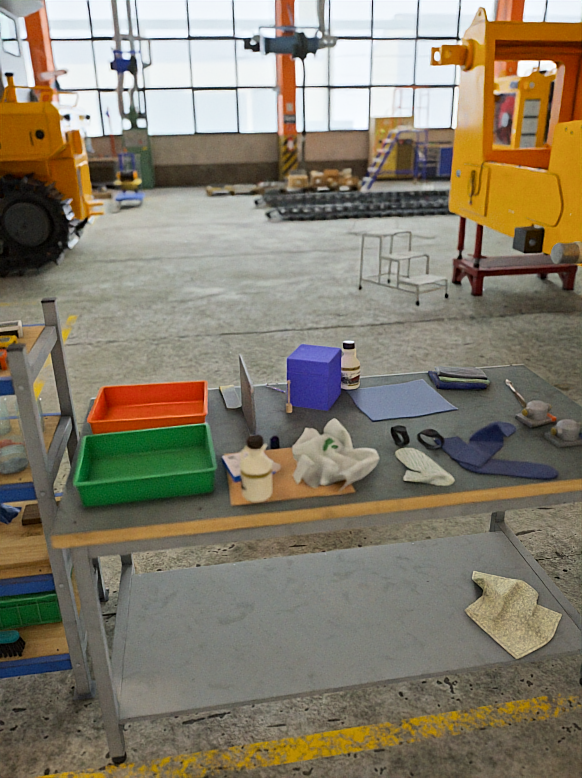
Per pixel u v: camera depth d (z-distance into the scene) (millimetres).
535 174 5049
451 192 6701
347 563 2387
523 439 1873
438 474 1658
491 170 5796
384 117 15805
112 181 16977
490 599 2156
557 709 1991
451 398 2149
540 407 1942
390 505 1604
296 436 1914
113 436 1787
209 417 2044
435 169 17574
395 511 1651
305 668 1936
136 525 1509
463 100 6239
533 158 6567
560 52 6125
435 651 1988
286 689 1866
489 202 5885
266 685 1880
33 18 14597
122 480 1556
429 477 1656
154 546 1572
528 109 11752
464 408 2075
